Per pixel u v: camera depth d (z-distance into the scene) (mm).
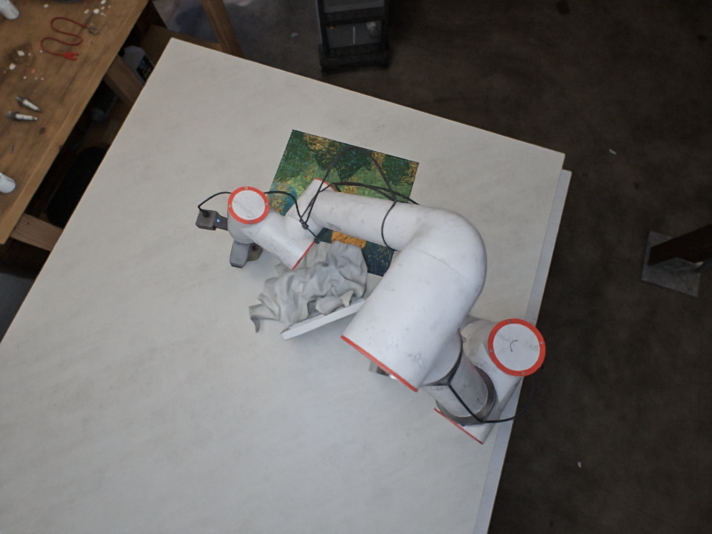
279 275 1021
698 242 1546
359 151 1121
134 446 935
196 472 920
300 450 931
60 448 935
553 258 1826
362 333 438
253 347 990
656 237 1837
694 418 1651
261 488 911
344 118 1151
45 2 1111
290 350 988
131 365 981
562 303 1774
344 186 1094
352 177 1101
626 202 1892
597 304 1772
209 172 1111
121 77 1173
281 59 2107
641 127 1992
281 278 959
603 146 1967
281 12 2184
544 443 1630
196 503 904
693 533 1546
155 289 1029
